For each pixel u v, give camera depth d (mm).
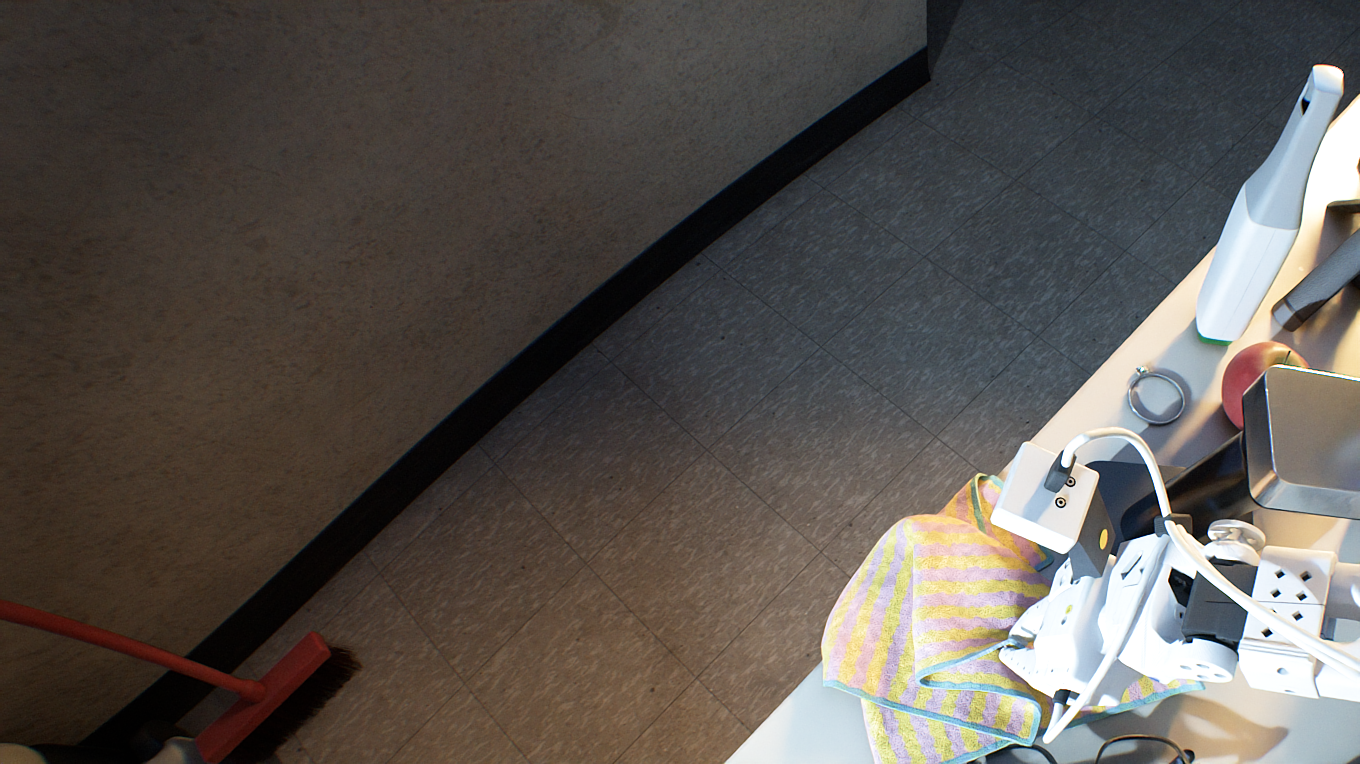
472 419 1522
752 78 1556
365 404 1292
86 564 1039
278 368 1117
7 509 929
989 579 501
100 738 1210
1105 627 386
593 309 1616
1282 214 472
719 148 1615
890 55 1835
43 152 768
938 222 1806
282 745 1298
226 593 1258
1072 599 393
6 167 756
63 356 880
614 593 1445
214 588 1232
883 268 1750
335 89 949
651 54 1329
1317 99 404
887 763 467
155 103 810
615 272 1606
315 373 1176
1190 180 1889
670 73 1390
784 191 1833
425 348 1332
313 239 1048
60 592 1034
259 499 1215
